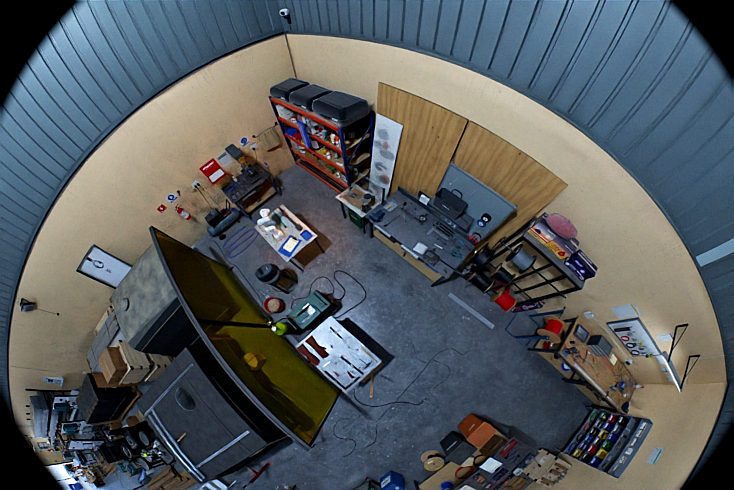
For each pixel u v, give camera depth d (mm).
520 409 2817
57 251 1298
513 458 1816
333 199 4387
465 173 2197
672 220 859
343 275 3800
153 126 1882
